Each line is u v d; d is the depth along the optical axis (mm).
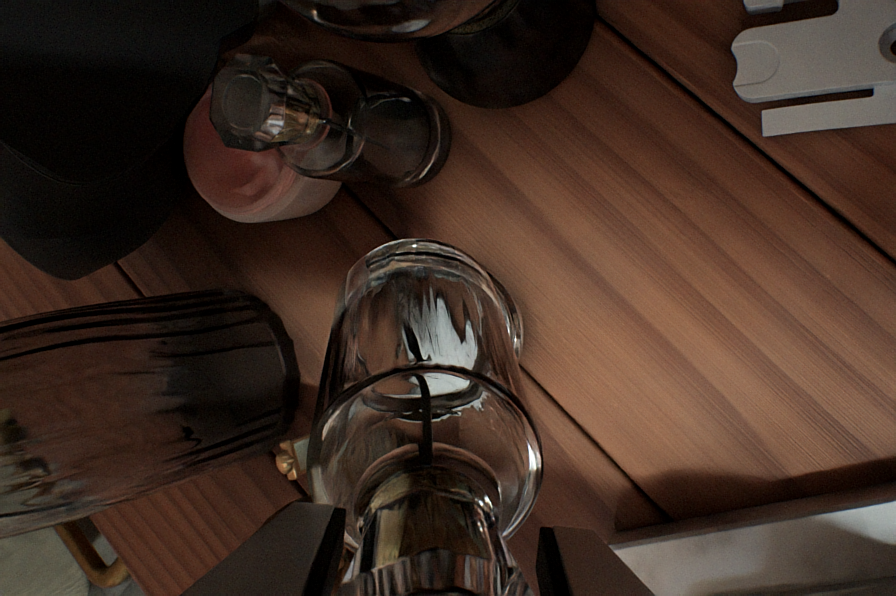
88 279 408
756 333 272
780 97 260
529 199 304
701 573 267
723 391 278
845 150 257
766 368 271
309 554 107
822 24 248
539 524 310
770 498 273
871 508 243
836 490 264
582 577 107
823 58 249
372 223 334
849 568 247
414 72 321
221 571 100
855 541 246
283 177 301
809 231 263
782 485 271
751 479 275
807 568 252
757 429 274
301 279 351
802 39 251
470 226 315
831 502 253
